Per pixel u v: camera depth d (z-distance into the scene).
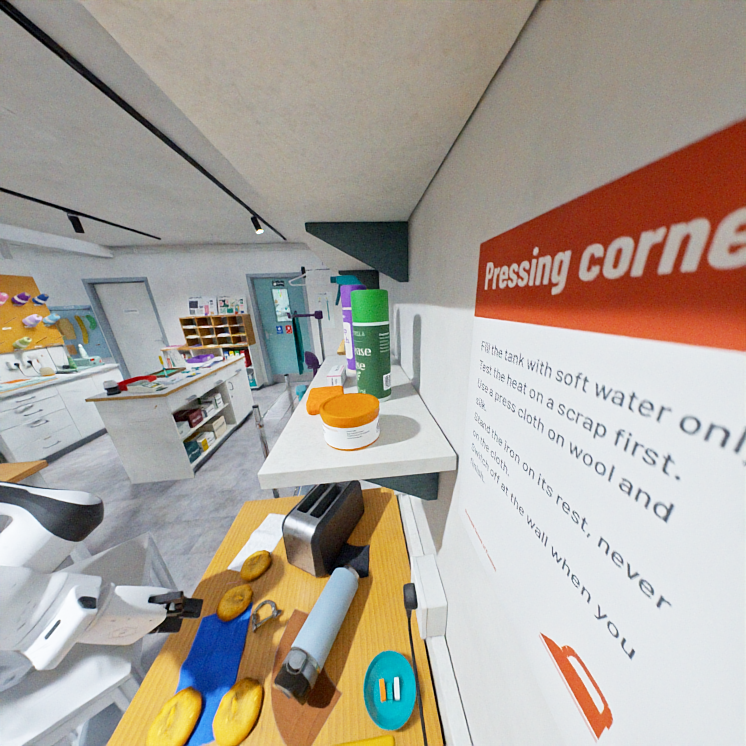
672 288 0.082
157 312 4.409
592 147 0.107
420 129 0.217
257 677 0.540
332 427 0.297
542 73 0.132
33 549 0.393
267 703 0.505
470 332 0.240
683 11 0.076
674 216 0.080
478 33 0.140
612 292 0.102
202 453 2.603
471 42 0.144
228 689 0.524
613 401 0.104
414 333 0.494
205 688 0.527
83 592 0.388
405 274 0.499
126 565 0.779
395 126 0.212
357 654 0.569
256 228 2.801
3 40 0.946
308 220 0.444
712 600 0.078
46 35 0.930
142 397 2.062
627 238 0.095
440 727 0.504
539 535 0.157
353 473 0.283
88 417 3.100
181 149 1.636
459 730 0.321
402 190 0.337
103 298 4.331
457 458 0.299
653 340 0.088
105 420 2.125
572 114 0.116
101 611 0.402
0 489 0.391
